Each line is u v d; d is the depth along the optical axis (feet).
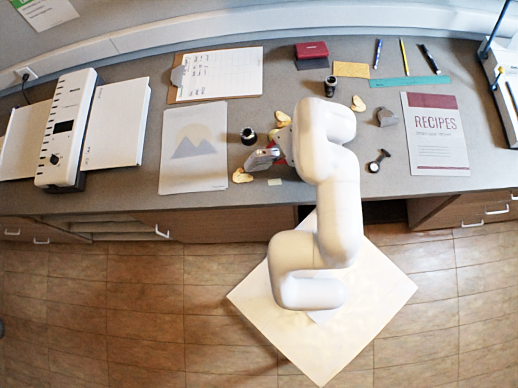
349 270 3.437
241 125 3.590
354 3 3.233
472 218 4.861
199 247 6.278
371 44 3.730
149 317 5.972
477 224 4.885
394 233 5.897
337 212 1.839
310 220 3.653
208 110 3.688
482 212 4.482
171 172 3.515
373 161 3.261
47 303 6.282
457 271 5.499
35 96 4.246
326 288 2.542
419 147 3.262
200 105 3.723
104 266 6.389
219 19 3.439
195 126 3.647
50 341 6.004
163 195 3.460
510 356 4.759
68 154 3.350
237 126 3.592
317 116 1.985
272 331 3.343
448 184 3.113
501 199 3.815
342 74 3.622
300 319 3.347
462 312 5.247
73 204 3.579
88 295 6.239
